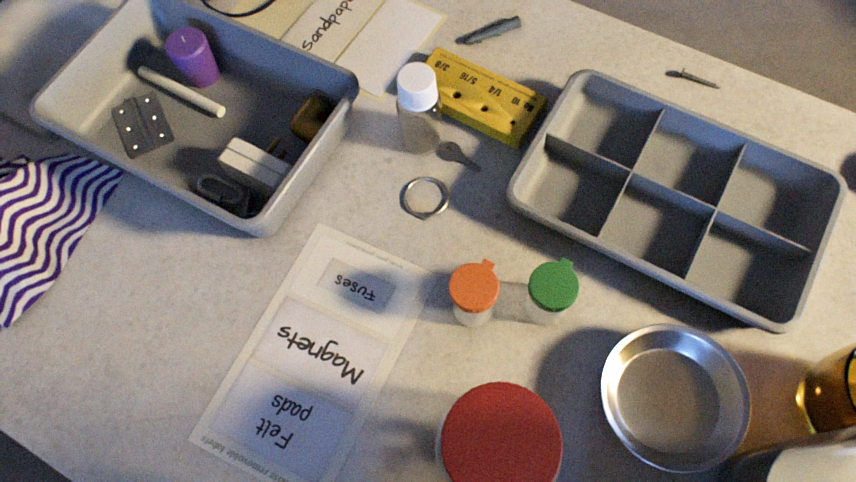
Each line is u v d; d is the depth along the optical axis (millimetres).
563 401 502
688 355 502
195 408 509
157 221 577
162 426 504
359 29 657
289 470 487
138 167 530
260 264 557
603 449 487
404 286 544
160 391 516
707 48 1546
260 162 554
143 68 629
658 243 549
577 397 503
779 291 525
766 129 594
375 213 573
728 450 456
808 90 1488
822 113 599
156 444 499
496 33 642
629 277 541
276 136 605
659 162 580
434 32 652
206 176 584
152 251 565
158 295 548
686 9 1596
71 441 502
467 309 479
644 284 538
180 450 497
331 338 527
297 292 545
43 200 580
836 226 553
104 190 590
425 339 525
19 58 651
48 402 515
